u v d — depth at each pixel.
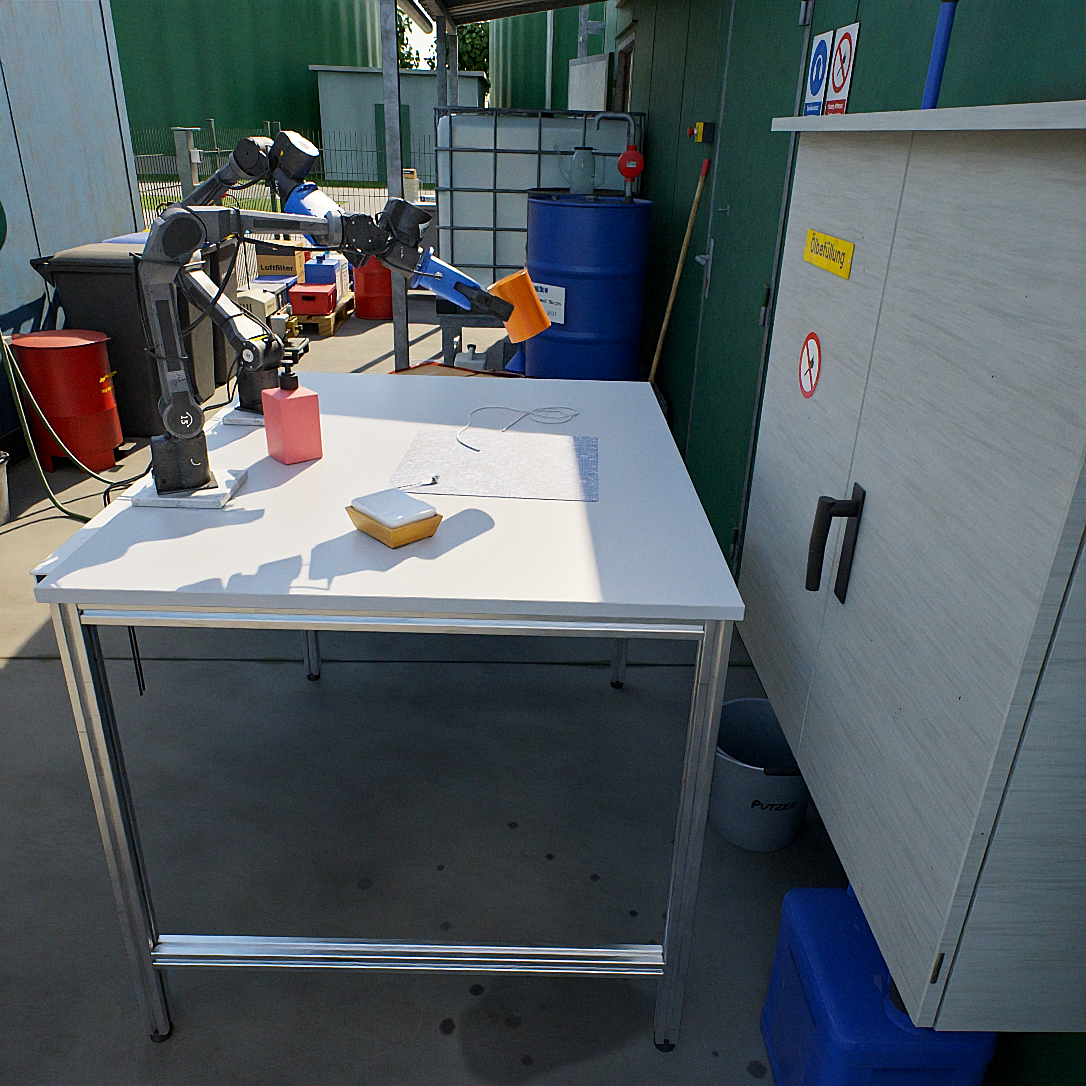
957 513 0.879
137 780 2.202
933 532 0.928
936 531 0.921
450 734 2.403
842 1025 1.279
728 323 3.167
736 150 3.096
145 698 2.515
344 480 1.589
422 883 1.927
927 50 1.669
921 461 0.958
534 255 4.116
